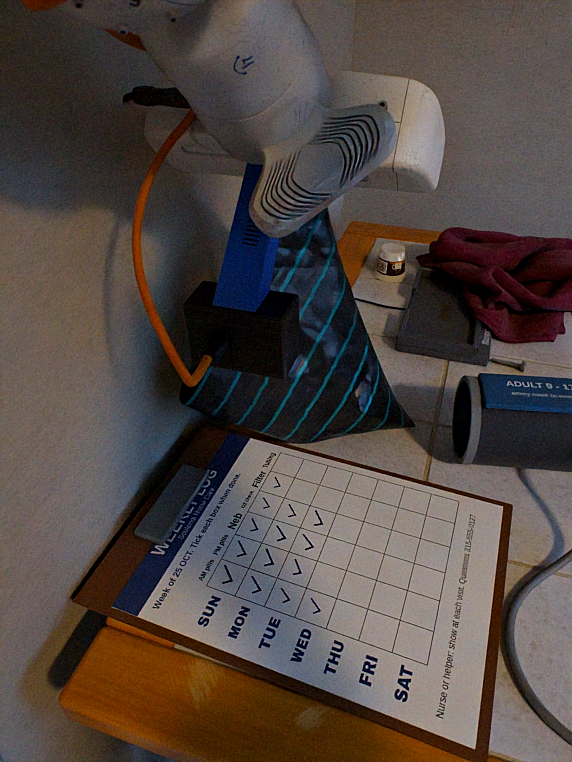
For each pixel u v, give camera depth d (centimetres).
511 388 53.5
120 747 63.0
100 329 44.1
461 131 103.6
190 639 43.3
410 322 77.1
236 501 53.8
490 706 39.5
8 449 36.9
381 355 73.2
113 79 39.8
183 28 23.3
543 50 93.0
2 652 40.2
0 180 32.1
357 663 41.8
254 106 27.7
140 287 34.9
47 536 42.7
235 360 36.6
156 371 54.2
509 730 38.6
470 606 45.3
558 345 74.9
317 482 55.7
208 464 57.6
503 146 102.9
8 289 34.2
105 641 43.5
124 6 17.4
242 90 26.2
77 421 43.5
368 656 42.2
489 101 99.5
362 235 103.0
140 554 49.3
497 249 83.2
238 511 52.9
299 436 56.5
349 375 55.0
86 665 42.1
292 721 39.1
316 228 48.8
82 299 41.2
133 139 43.4
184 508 52.4
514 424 52.3
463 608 45.2
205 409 51.1
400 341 72.6
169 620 44.5
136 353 50.0
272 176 31.5
